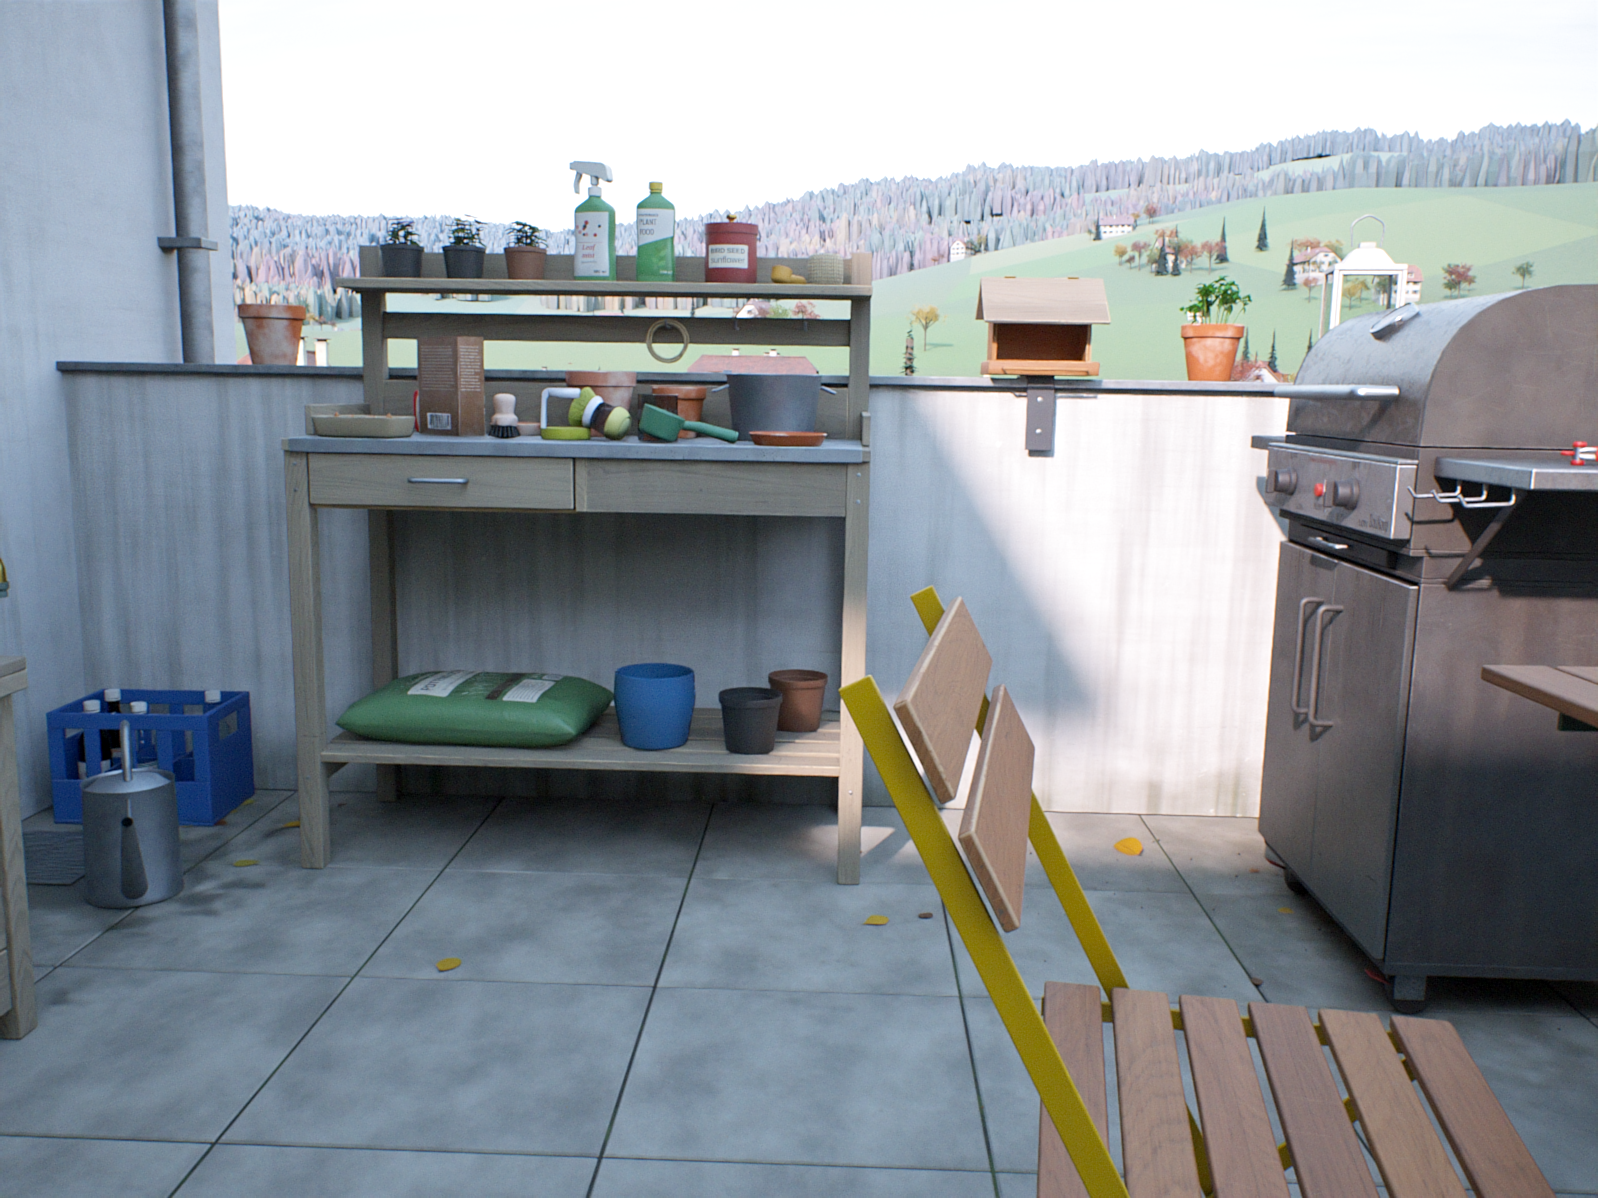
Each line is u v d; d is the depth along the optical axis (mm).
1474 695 2036
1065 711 3144
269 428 3103
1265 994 2235
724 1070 1954
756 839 2951
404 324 2994
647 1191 1657
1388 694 2083
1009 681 3137
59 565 3105
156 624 3189
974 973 2292
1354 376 2271
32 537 2999
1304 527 2487
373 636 3097
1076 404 3028
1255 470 3037
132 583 3175
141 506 3144
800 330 2965
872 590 3114
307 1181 1665
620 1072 1943
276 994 2168
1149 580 3087
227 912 2496
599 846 2888
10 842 1967
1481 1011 2186
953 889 806
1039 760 3165
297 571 2624
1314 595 2420
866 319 2941
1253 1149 929
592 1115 1827
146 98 3438
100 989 2174
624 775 3208
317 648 2663
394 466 2579
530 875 2710
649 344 2946
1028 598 3103
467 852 2837
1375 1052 1071
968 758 3170
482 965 2290
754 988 2224
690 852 2860
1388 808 2074
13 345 2914
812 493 2564
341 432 2606
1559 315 1942
